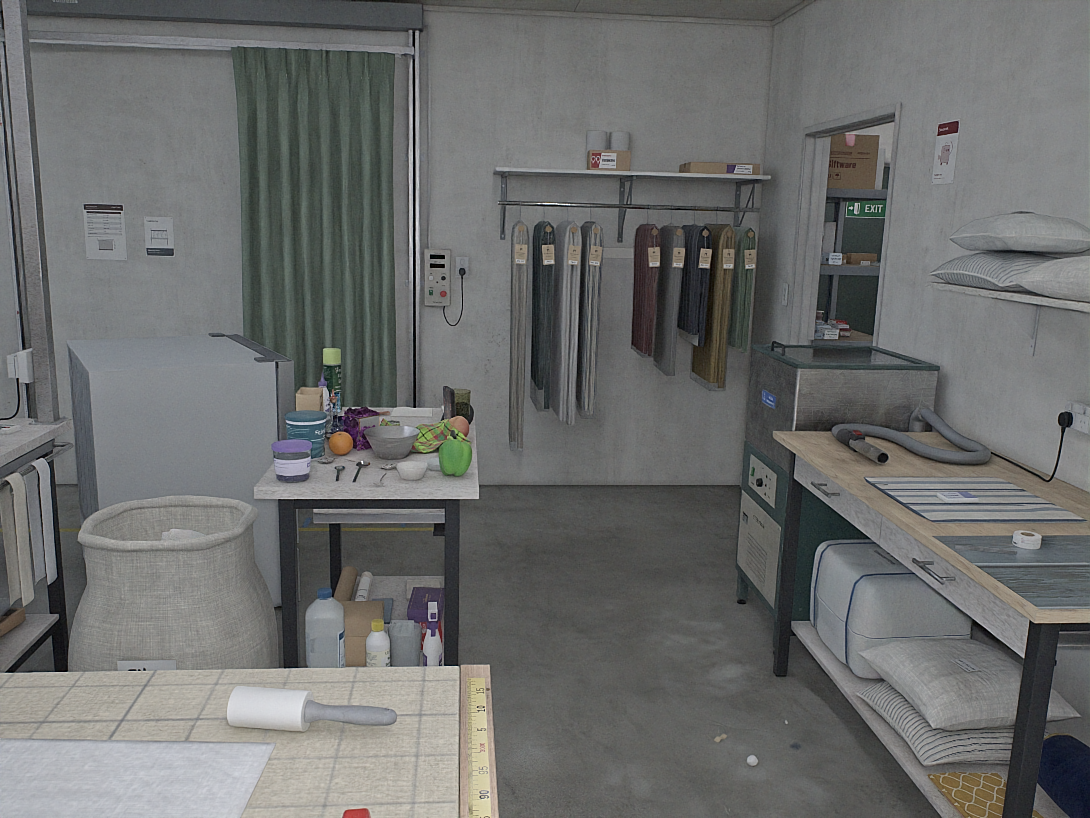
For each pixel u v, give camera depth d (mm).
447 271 5281
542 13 5098
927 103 3483
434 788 1124
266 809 1076
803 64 4760
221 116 5083
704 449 5704
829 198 5690
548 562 4379
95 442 3306
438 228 5301
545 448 5618
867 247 6814
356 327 5206
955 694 2435
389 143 4975
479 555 4447
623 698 3147
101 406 3294
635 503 5336
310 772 1150
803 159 4734
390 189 5033
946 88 3347
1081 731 2592
